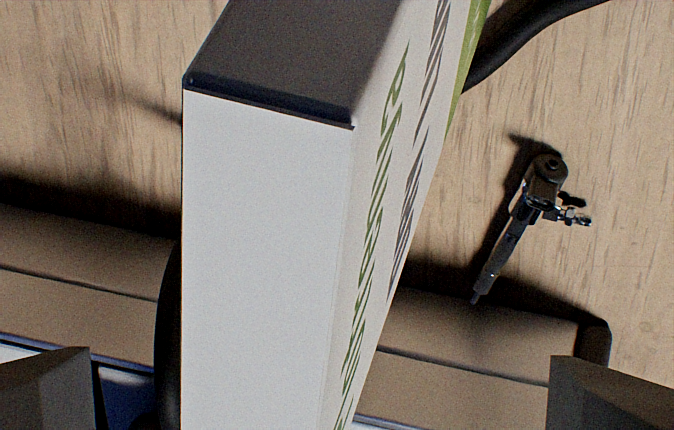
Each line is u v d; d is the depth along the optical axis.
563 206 0.289
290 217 0.115
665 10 0.249
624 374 0.093
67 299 0.313
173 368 0.263
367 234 0.135
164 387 0.263
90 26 0.293
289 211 0.114
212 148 0.112
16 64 0.307
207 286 0.124
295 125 0.107
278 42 0.112
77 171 0.326
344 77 0.109
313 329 0.124
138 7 0.285
